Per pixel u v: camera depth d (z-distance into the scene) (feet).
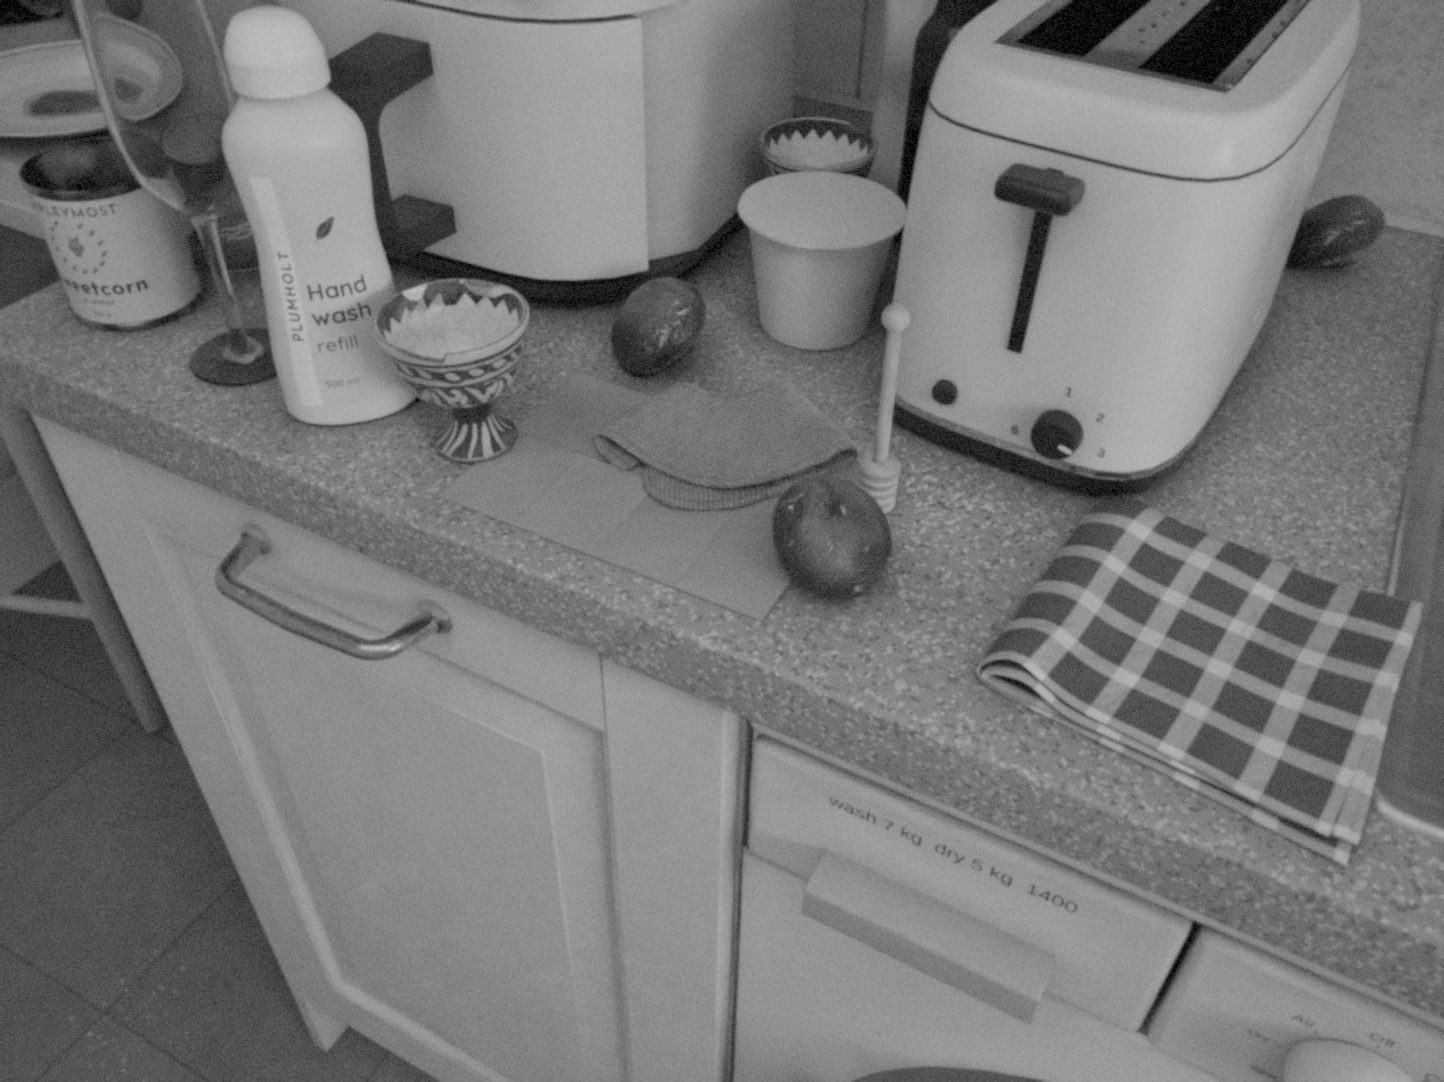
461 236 2.274
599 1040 2.885
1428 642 1.695
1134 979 1.776
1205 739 1.526
